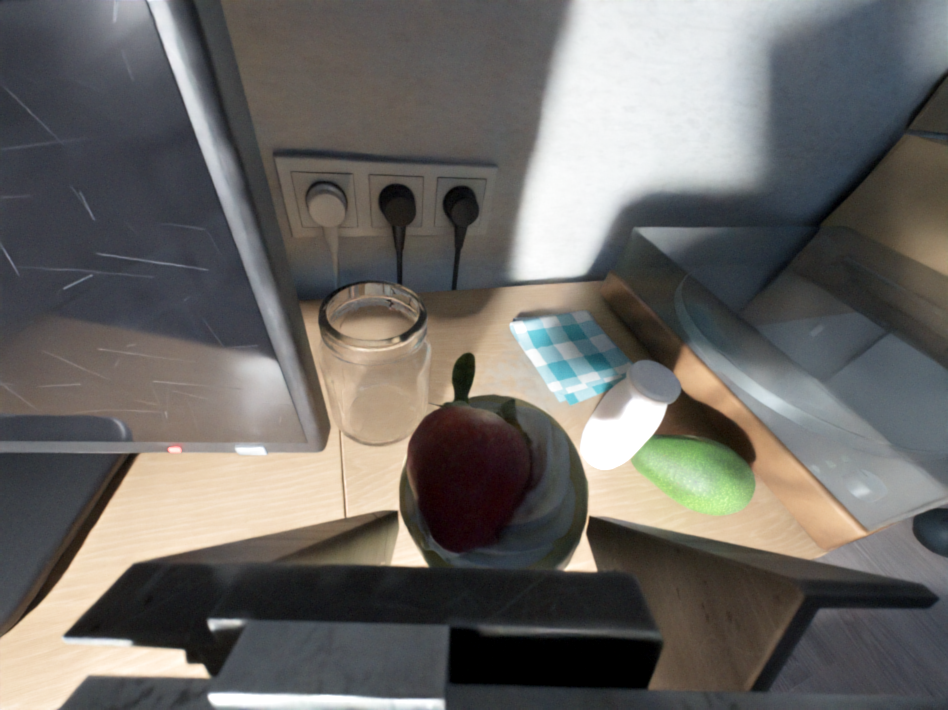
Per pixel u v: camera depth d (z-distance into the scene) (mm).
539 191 438
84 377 135
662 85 391
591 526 137
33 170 85
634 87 384
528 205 447
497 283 523
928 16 427
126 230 97
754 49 393
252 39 274
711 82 405
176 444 173
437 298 442
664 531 99
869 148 554
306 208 363
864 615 749
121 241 99
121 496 239
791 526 297
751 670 58
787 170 535
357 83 312
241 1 259
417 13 291
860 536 247
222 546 63
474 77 334
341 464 278
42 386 137
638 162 450
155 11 68
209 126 82
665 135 435
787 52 406
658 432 345
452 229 429
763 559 64
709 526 286
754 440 306
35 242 97
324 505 254
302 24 276
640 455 292
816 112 477
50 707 172
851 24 406
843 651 696
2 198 89
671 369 380
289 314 128
